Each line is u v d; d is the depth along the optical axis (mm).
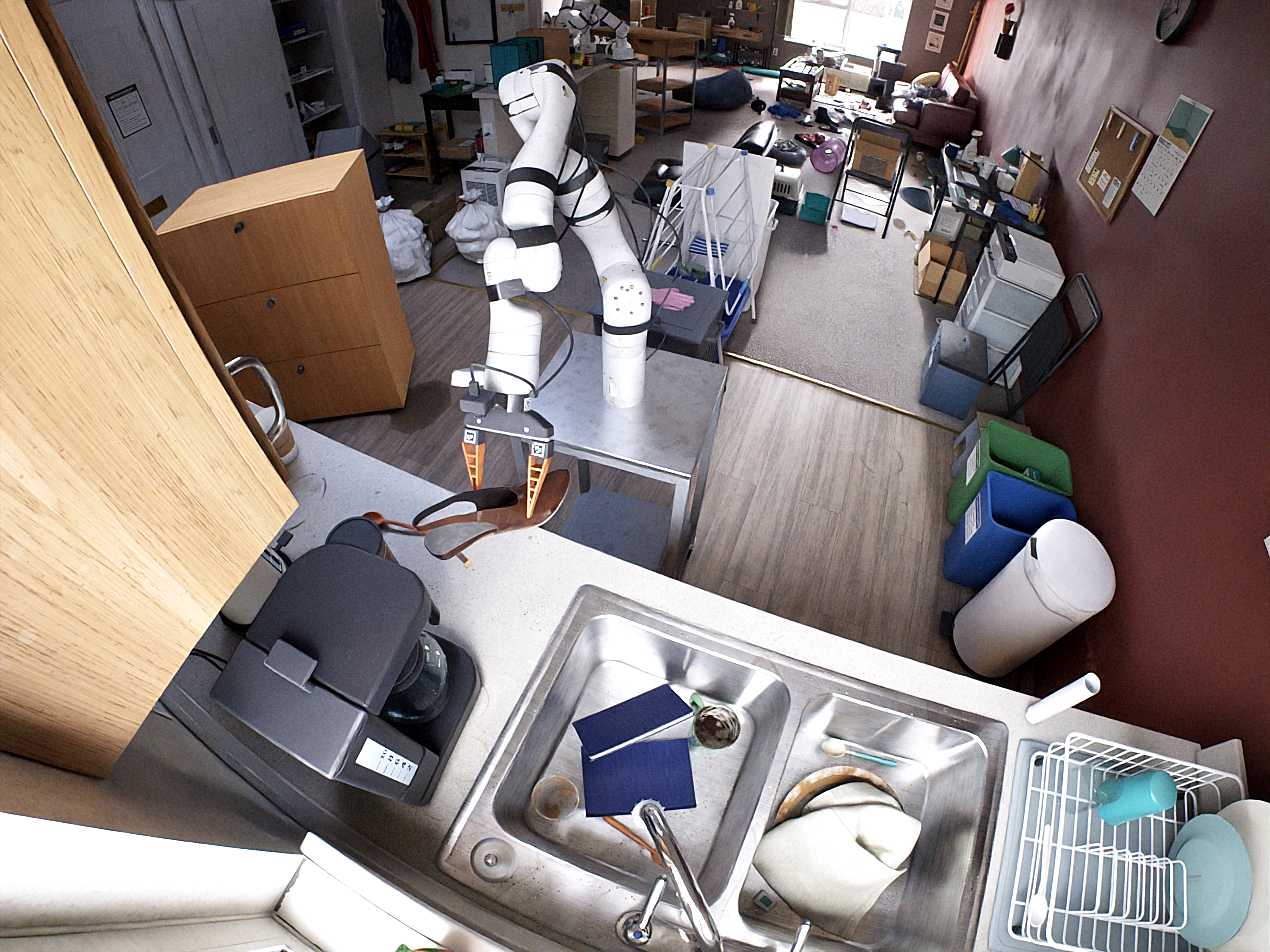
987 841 654
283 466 473
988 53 4584
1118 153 1742
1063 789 591
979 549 1761
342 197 1661
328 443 1123
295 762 712
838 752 922
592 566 968
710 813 862
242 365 413
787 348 2788
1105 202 1842
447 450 2306
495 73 2866
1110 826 639
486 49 3302
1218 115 1090
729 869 666
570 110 736
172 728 578
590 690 1003
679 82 4714
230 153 2783
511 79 708
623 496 1792
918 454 2373
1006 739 756
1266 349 884
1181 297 1268
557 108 704
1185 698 895
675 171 3272
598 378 1317
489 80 3330
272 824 508
